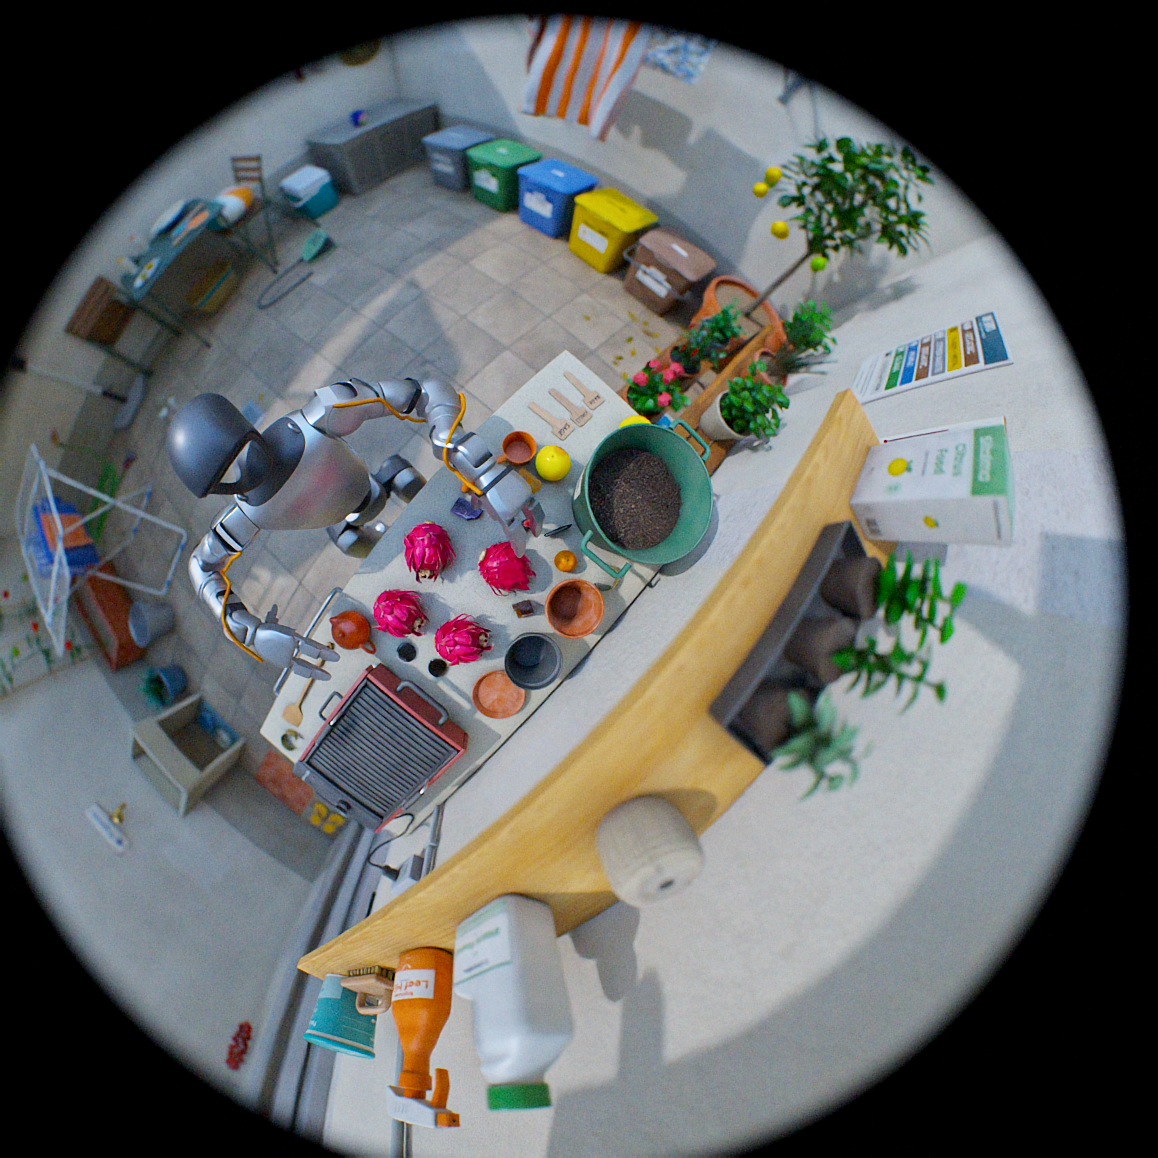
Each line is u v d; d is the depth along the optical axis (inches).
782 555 8.72
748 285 42.42
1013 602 3.73
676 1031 4.15
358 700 25.16
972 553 5.93
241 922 28.43
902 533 7.39
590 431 27.81
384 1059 6.15
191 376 42.14
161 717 40.28
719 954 5.87
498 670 29.98
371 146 24.43
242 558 53.47
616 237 41.43
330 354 49.61
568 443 27.73
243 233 30.33
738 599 8.68
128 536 44.83
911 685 6.77
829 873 5.44
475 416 56.89
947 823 3.24
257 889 37.82
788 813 8.15
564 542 29.05
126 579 46.30
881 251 15.72
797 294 37.55
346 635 24.90
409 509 26.73
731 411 28.22
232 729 57.77
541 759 24.51
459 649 25.56
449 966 8.93
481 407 56.74
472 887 9.11
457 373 54.85
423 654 28.79
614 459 24.03
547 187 35.16
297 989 20.29
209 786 46.43
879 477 7.83
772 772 9.88
